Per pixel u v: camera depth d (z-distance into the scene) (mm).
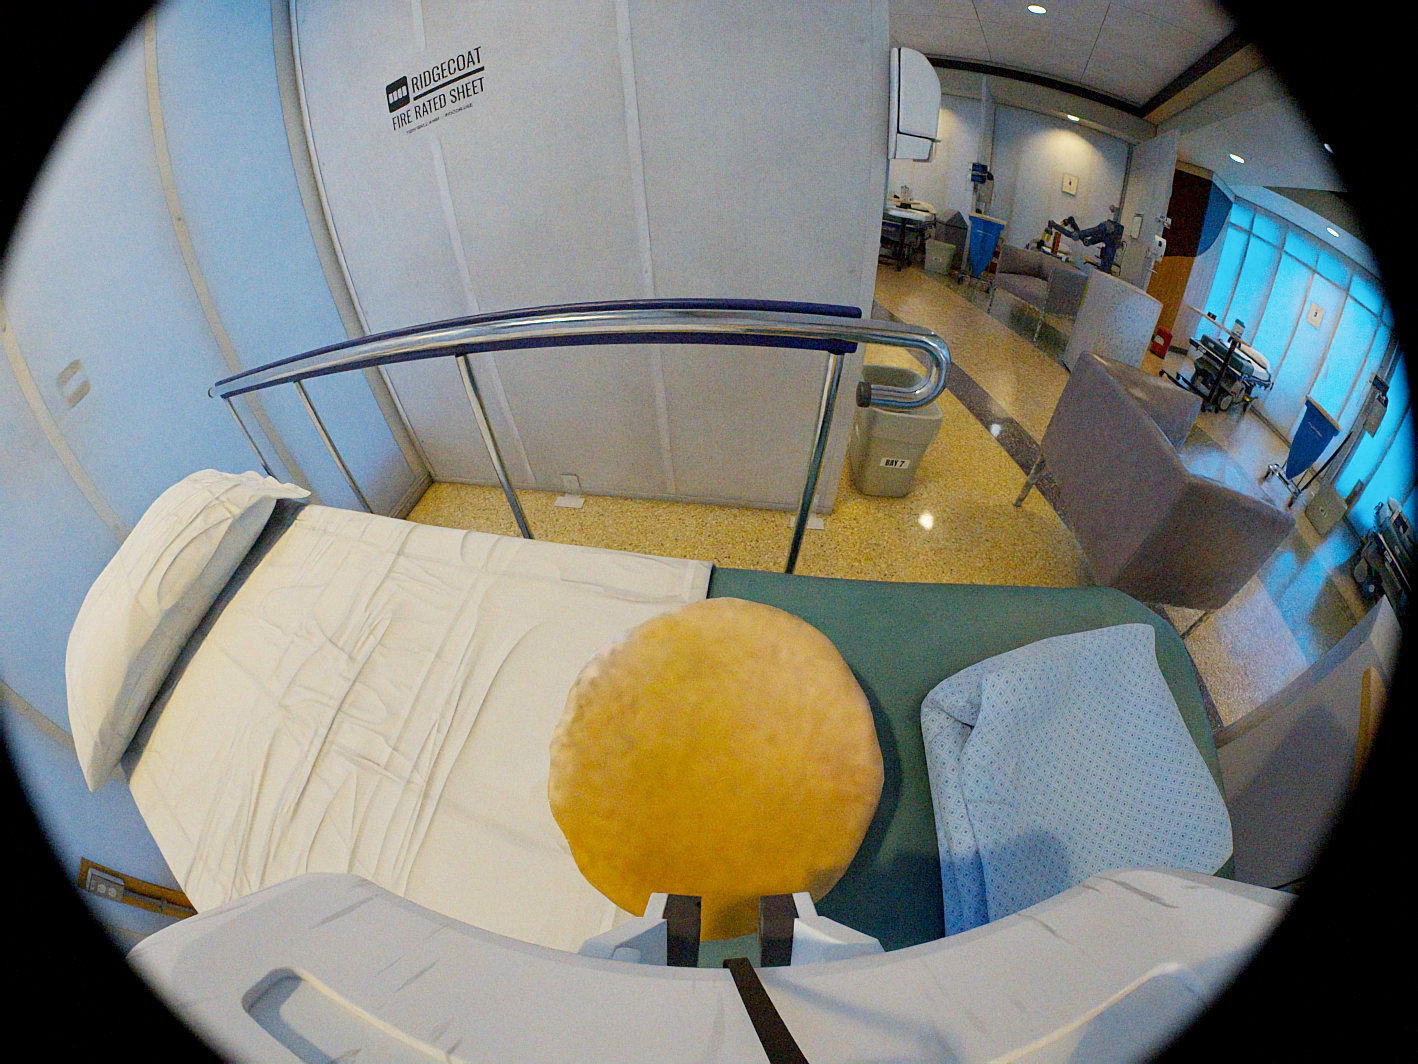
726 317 326
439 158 802
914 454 1361
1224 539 500
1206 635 805
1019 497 1408
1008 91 2940
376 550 479
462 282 1082
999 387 2156
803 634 275
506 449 1550
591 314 346
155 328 440
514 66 627
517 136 768
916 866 213
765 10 497
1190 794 126
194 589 342
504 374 1307
